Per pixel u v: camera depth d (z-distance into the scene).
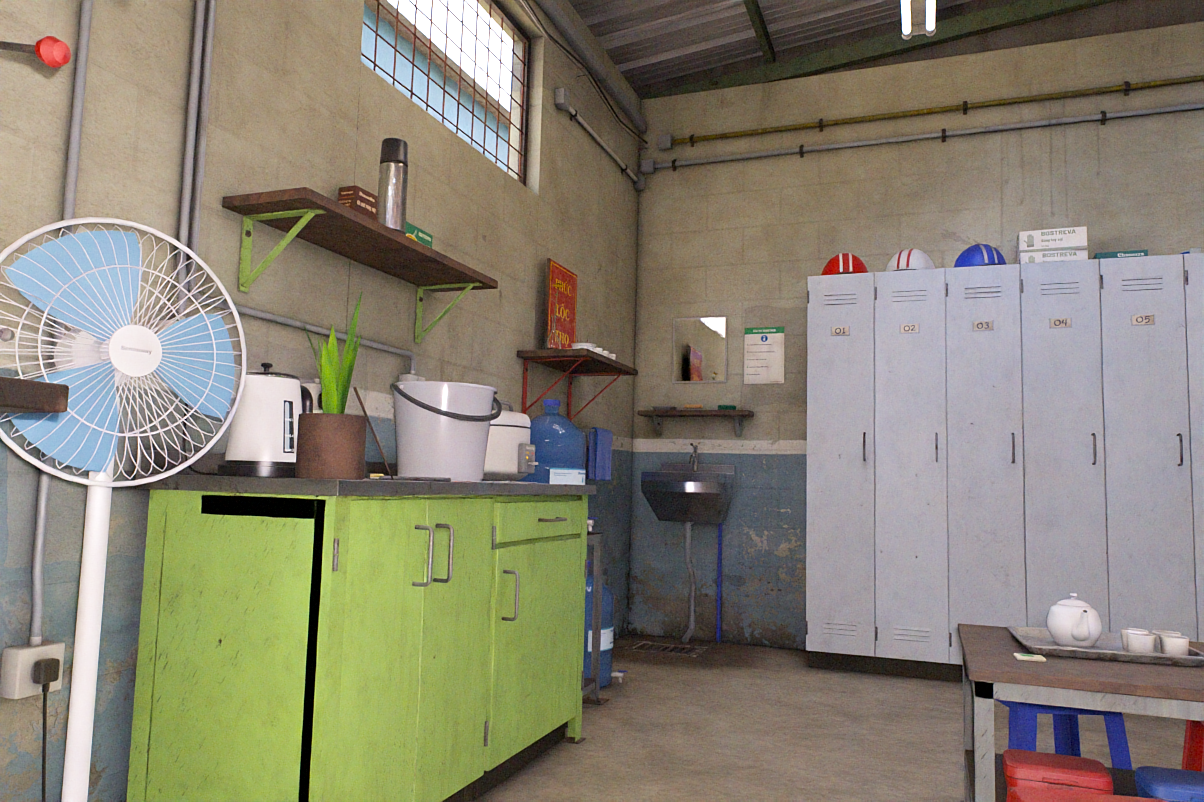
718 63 4.862
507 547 2.223
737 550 4.423
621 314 4.525
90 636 1.298
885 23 4.556
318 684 1.544
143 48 1.760
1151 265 3.482
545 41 3.639
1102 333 3.521
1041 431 3.565
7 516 1.493
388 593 1.726
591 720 2.892
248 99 2.033
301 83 2.207
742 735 2.765
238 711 1.601
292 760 1.548
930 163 4.270
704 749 2.608
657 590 4.553
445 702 1.927
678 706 3.106
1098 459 3.481
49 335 1.567
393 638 1.741
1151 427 3.427
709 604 4.448
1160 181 3.905
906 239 4.275
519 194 3.393
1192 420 3.379
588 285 4.083
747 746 2.649
